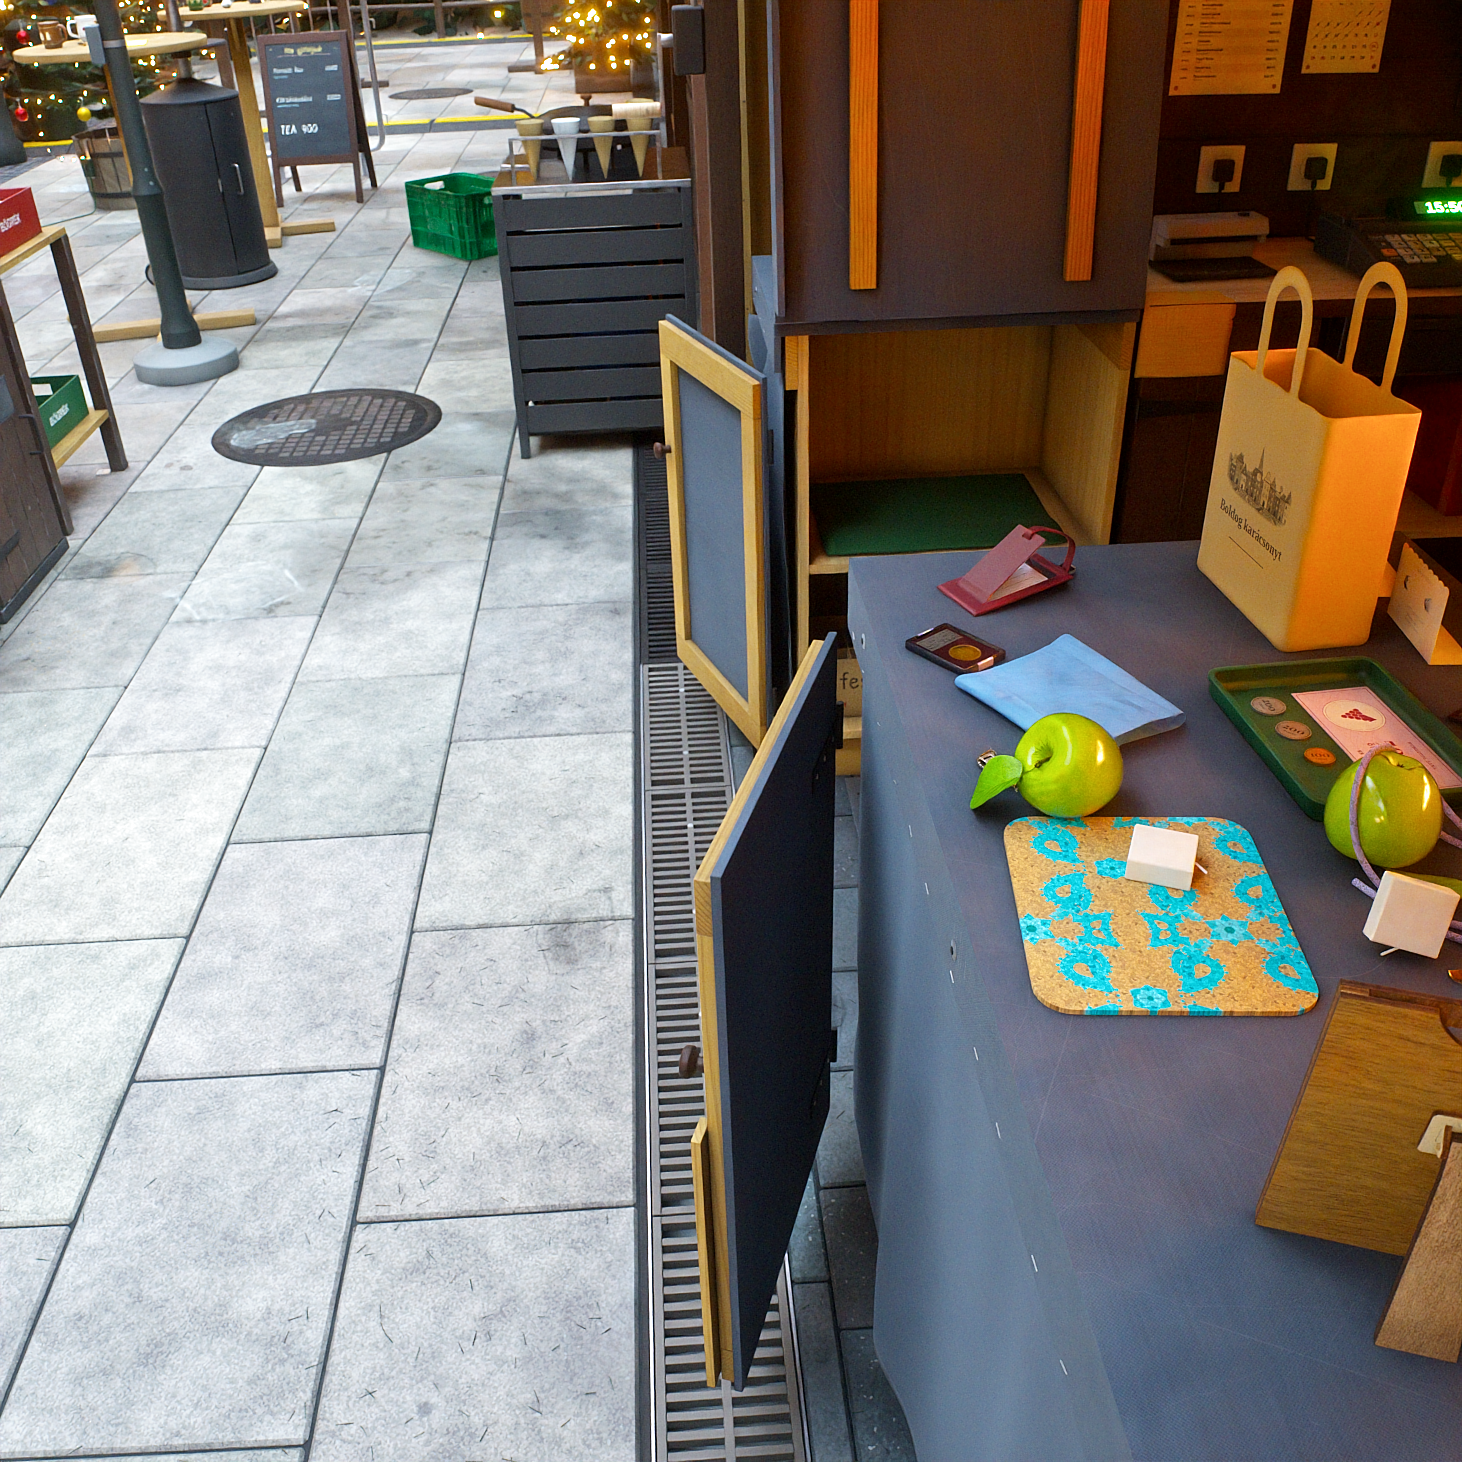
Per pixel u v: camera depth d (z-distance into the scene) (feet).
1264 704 3.733
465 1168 6.167
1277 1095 2.574
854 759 8.704
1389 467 3.727
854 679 8.463
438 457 13.840
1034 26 6.450
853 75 6.450
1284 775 3.401
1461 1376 2.071
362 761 9.069
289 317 18.654
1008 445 8.965
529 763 8.992
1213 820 3.300
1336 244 7.821
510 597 11.077
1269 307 3.870
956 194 6.775
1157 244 7.792
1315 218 8.462
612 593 11.083
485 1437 5.076
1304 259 8.010
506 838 8.298
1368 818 3.021
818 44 6.434
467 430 14.497
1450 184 8.299
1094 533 7.965
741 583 8.241
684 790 8.679
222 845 8.326
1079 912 3.026
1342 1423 2.017
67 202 26.852
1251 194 8.361
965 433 8.902
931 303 7.007
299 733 9.394
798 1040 5.091
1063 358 8.357
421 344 17.298
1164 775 3.492
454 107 36.431
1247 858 3.170
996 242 6.889
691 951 7.434
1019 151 6.700
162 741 9.360
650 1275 5.663
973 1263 3.438
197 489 13.320
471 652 10.312
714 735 9.220
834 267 6.899
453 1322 5.499
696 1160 4.229
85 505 13.077
